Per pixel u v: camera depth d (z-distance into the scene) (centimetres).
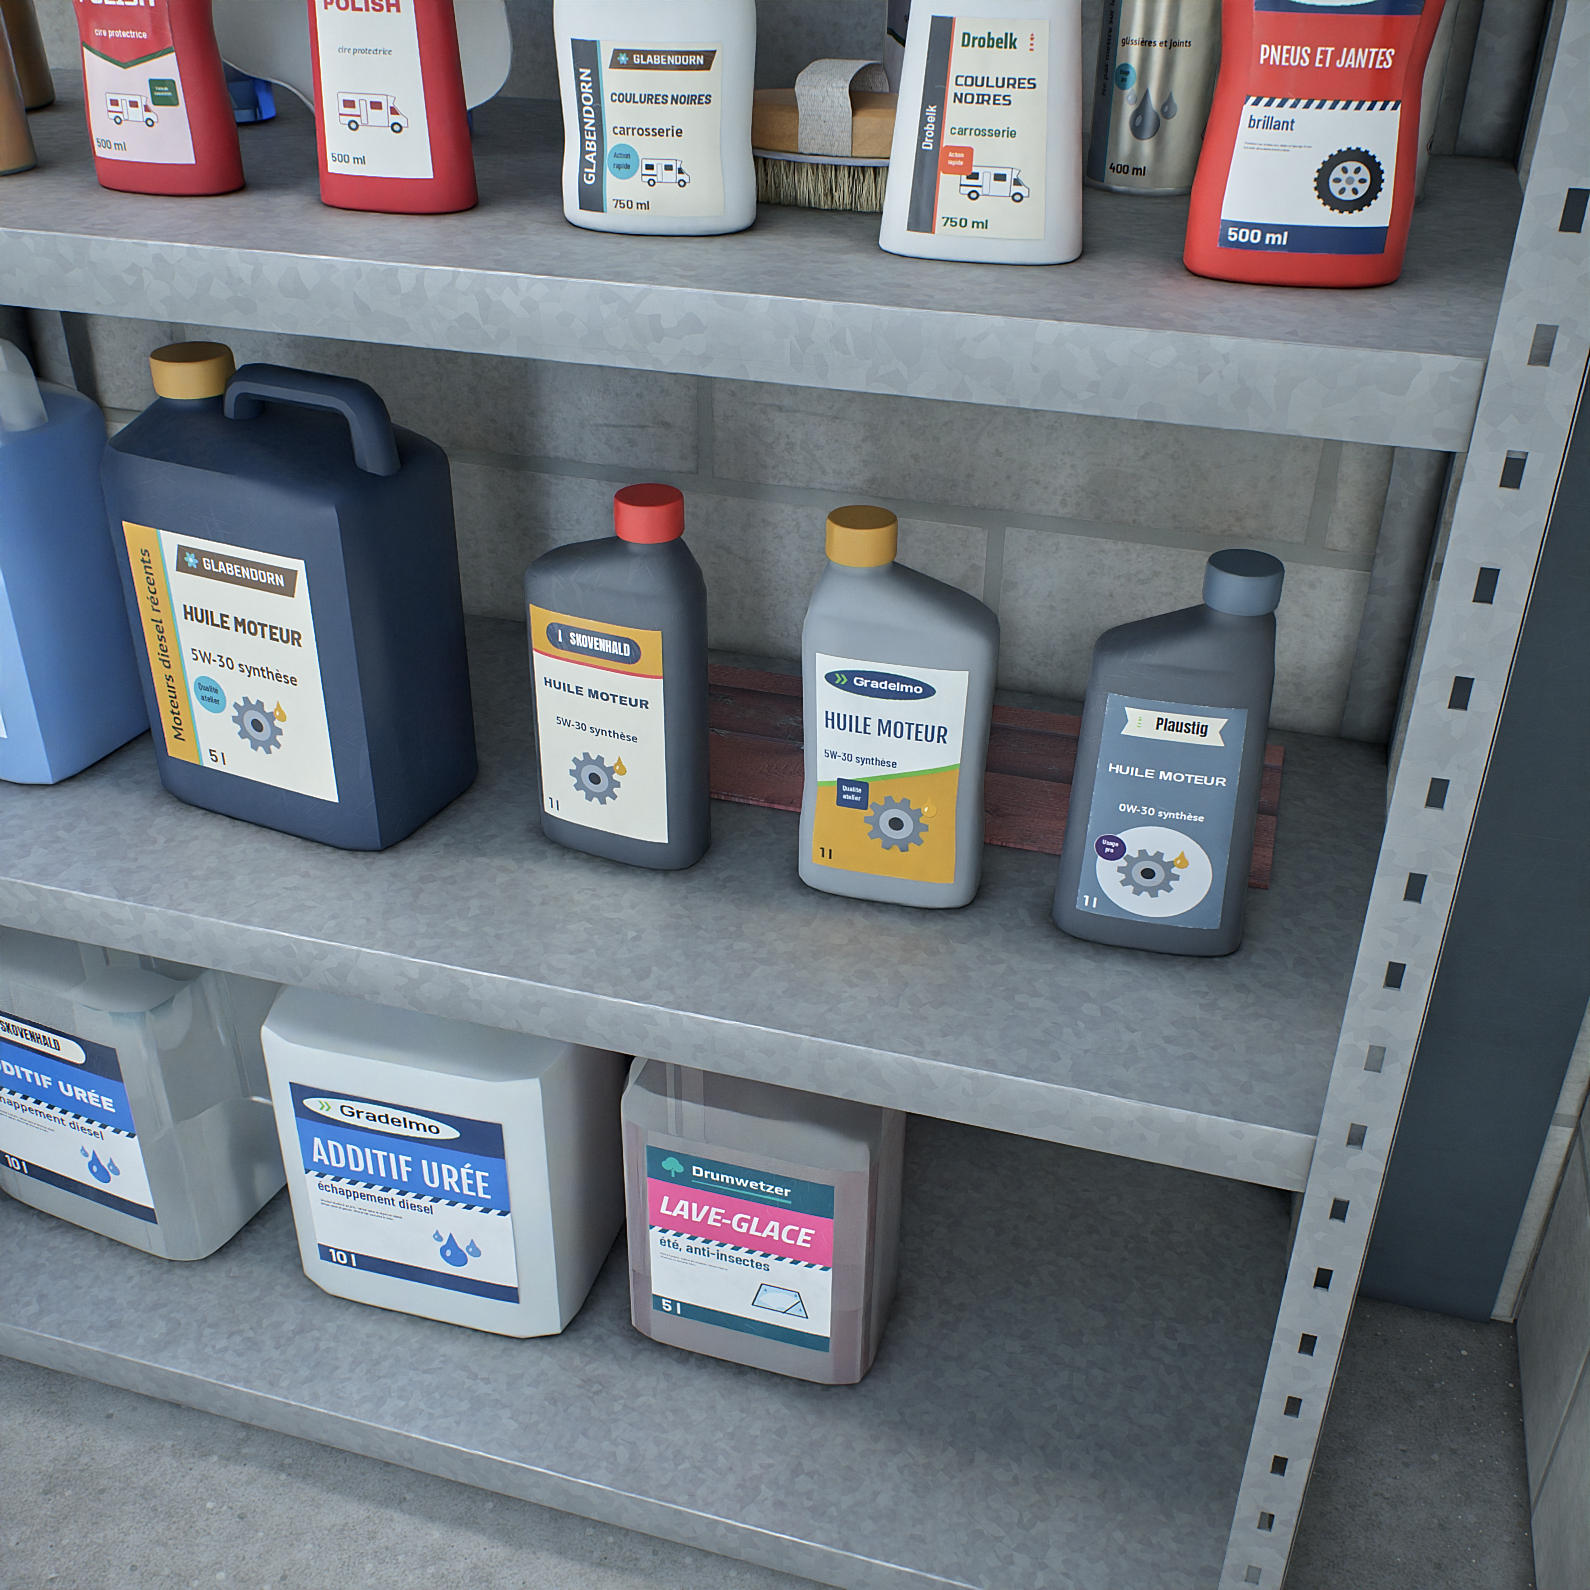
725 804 115.3
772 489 130.5
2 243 84.3
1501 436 68.2
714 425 129.2
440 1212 125.5
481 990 99.6
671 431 130.4
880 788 101.2
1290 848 111.2
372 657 103.4
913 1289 135.4
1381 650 120.2
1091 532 124.8
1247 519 120.8
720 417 128.7
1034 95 75.9
